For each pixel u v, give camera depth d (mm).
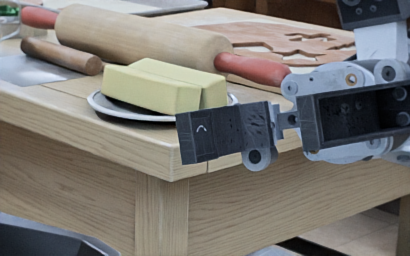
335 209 1311
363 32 648
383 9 635
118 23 1284
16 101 1201
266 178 1203
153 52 1233
